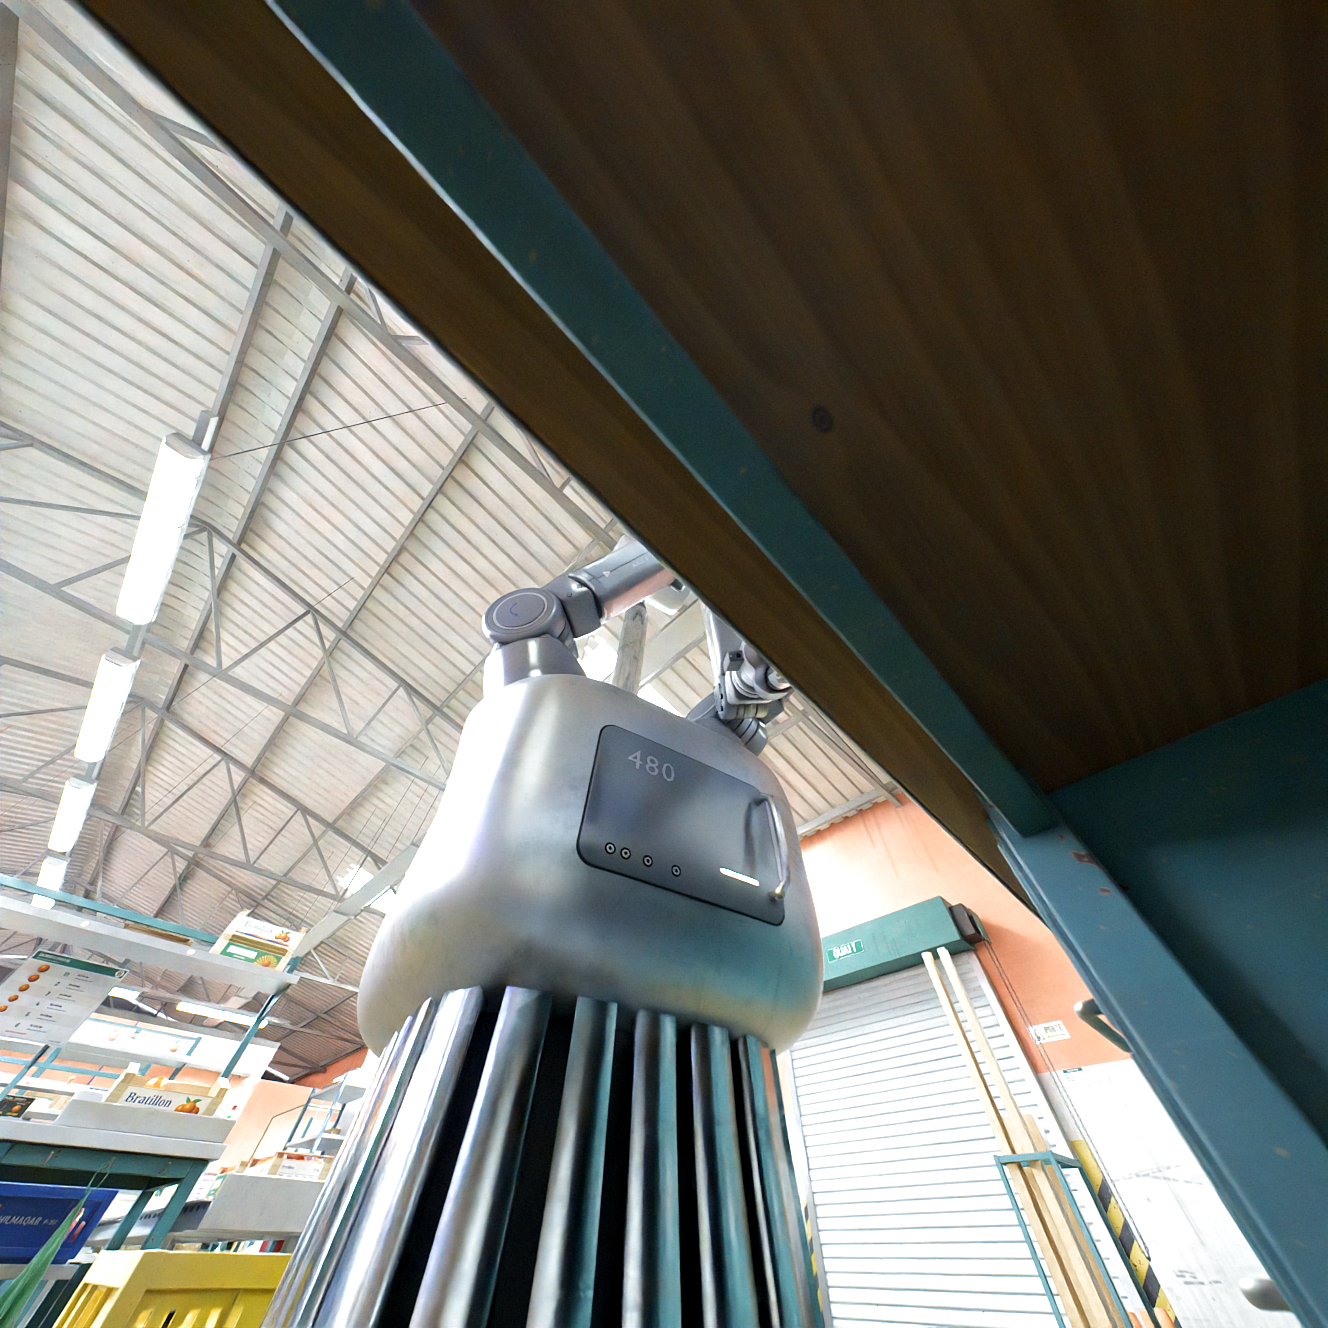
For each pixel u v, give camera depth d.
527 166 0.124
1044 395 0.198
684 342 0.188
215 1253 0.603
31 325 4.405
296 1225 1.483
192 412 5.045
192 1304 0.577
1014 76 0.146
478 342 0.189
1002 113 0.150
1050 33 0.140
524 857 0.277
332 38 0.112
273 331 4.683
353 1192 0.209
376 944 0.344
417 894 0.280
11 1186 1.563
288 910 10.618
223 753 7.935
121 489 5.314
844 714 0.314
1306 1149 0.183
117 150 3.765
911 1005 4.727
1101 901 0.268
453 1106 0.226
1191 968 0.261
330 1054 14.850
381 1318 0.173
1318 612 0.262
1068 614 0.264
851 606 0.206
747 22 0.140
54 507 4.711
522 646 0.537
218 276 4.329
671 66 0.145
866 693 0.302
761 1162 0.261
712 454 0.168
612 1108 0.257
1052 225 0.166
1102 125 0.152
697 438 0.165
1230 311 0.181
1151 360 0.191
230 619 6.693
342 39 0.112
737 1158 0.255
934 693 0.237
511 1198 0.201
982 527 0.234
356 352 4.722
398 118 0.119
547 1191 0.205
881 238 0.169
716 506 0.229
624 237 0.169
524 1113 0.222
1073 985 4.026
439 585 5.850
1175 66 0.144
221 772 8.480
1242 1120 0.197
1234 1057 0.207
